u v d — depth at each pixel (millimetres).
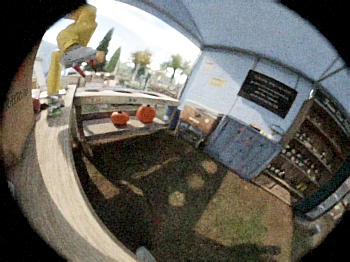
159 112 2879
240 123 1179
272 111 1178
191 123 1603
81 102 491
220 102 1677
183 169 1168
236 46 1085
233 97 1521
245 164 1261
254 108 1373
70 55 86
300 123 767
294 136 844
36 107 99
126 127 1140
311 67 404
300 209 638
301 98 831
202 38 1234
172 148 1493
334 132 463
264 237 430
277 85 1001
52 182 57
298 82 768
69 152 116
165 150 1400
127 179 795
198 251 350
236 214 740
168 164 1175
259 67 1080
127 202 601
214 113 1347
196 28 959
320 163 700
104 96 619
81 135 639
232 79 1424
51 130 119
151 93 1398
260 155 1122
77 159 682
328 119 491
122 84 6416
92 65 160
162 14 503
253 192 1111
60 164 87
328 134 567
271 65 941
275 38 448
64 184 70
